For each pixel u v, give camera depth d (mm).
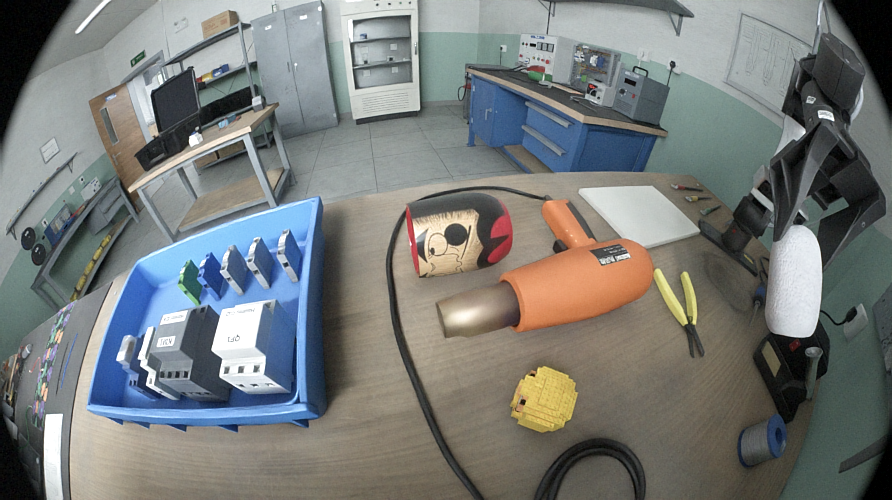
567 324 283
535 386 199
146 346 153
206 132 1288
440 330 278
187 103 1087
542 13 1618
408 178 2032
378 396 229
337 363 249
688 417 195
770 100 402
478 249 273
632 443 190
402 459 192
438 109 3478
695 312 271
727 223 436
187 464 144
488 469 188
